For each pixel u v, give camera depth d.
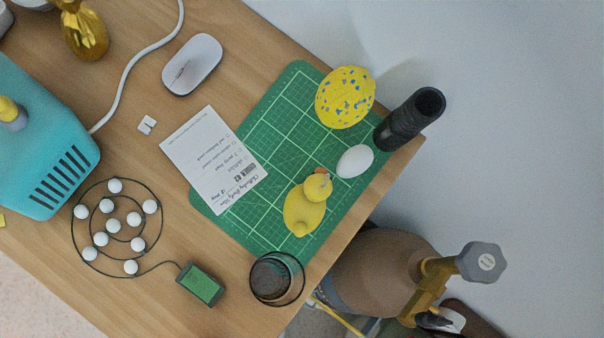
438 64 0.379
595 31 0.275
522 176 0.427
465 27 0.332
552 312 0.616
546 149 0.379
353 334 1.070
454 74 0.376
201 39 0.459
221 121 0.466
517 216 0.485
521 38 0.310
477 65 0.353
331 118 0.421
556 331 0.657
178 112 0.472
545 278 0.554
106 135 0.472
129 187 0.467
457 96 0.395
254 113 0.468
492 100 0.373
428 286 0.474
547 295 0.586
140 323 0.457
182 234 0.463
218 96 0.473
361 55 0.432
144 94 0.474
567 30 0.285
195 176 0.463
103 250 0.463
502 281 0.636
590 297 0.524
